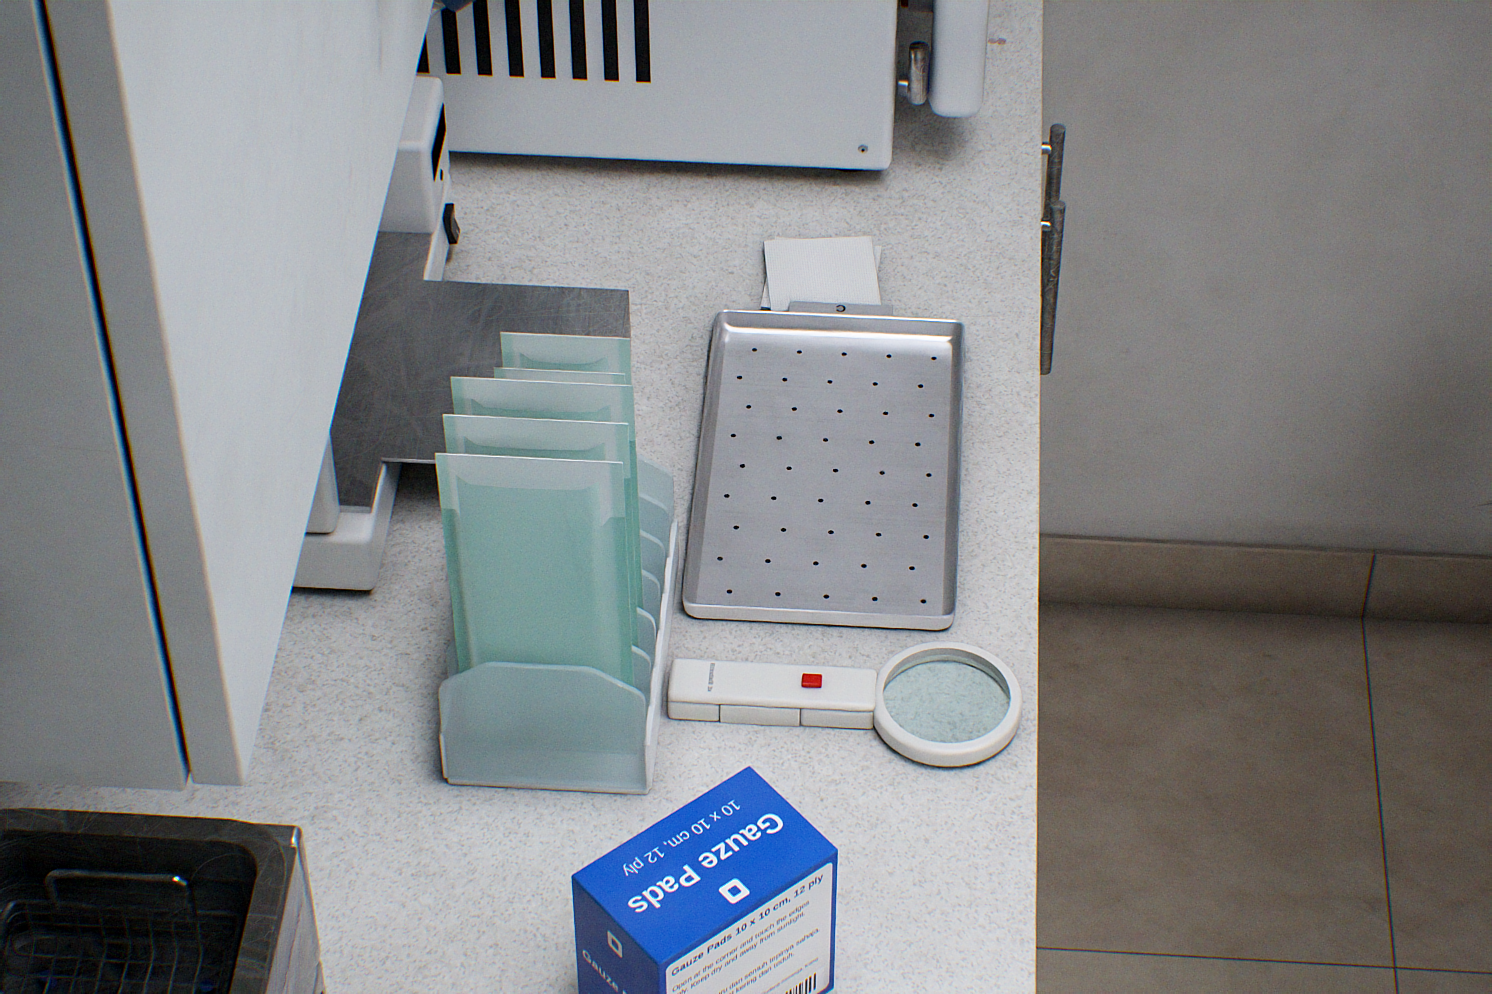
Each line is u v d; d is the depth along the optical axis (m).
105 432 0.944
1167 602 3.184
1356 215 2.833
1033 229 2.208
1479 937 2.894
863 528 1.994
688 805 1.679
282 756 1.861
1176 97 2.756
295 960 1.532
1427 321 2.913
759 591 1.955
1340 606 3.171
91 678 1.022
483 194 2.235
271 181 1.053
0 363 0.927
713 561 1.973
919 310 2.147
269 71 1.042
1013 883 1.794
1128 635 3.163
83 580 0.990
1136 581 3.167
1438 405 2.984
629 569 1.778
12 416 0.942
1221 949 2.884
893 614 1.922
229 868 1.538
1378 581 3.143
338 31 1.159
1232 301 2.913
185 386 0.944
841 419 2.066
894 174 2.252
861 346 2.117
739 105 2.189
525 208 2.224
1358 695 3.106
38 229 0.890
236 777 1.054
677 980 1.625
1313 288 2.895
